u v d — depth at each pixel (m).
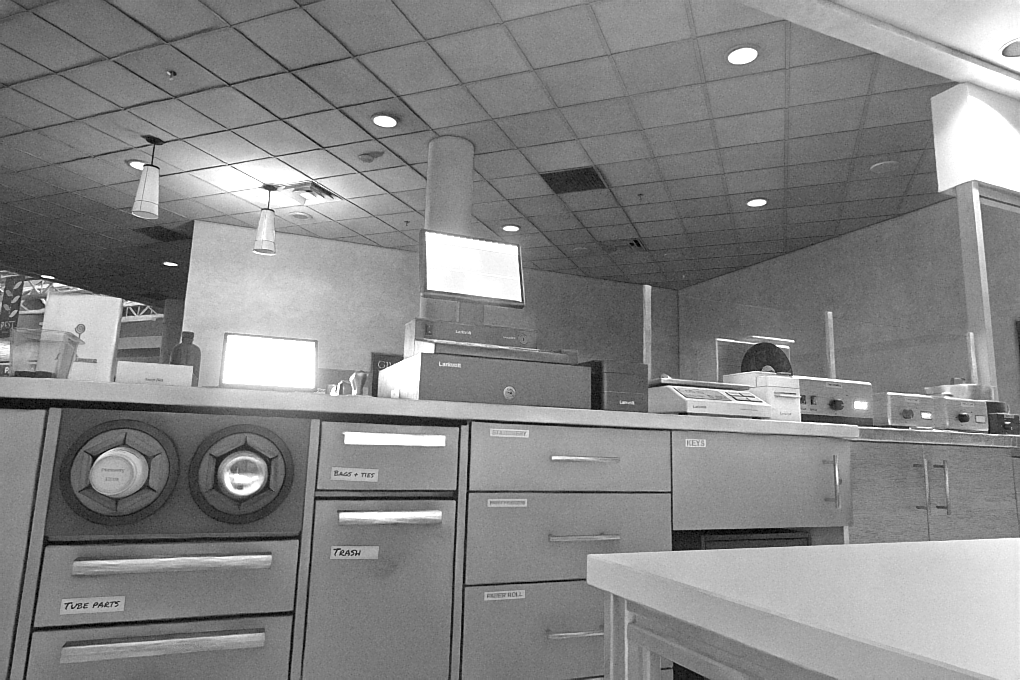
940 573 0.480
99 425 1.107
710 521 1.591
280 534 1.242
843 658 0.305
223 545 1.175
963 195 3.838
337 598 1.237
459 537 1.345
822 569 0.482
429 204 6.210
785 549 0.583
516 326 10.447
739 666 0.386
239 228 9.020
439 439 1.323
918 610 0.357
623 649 0.481
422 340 1.551
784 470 1.704
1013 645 0.294
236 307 8.859
